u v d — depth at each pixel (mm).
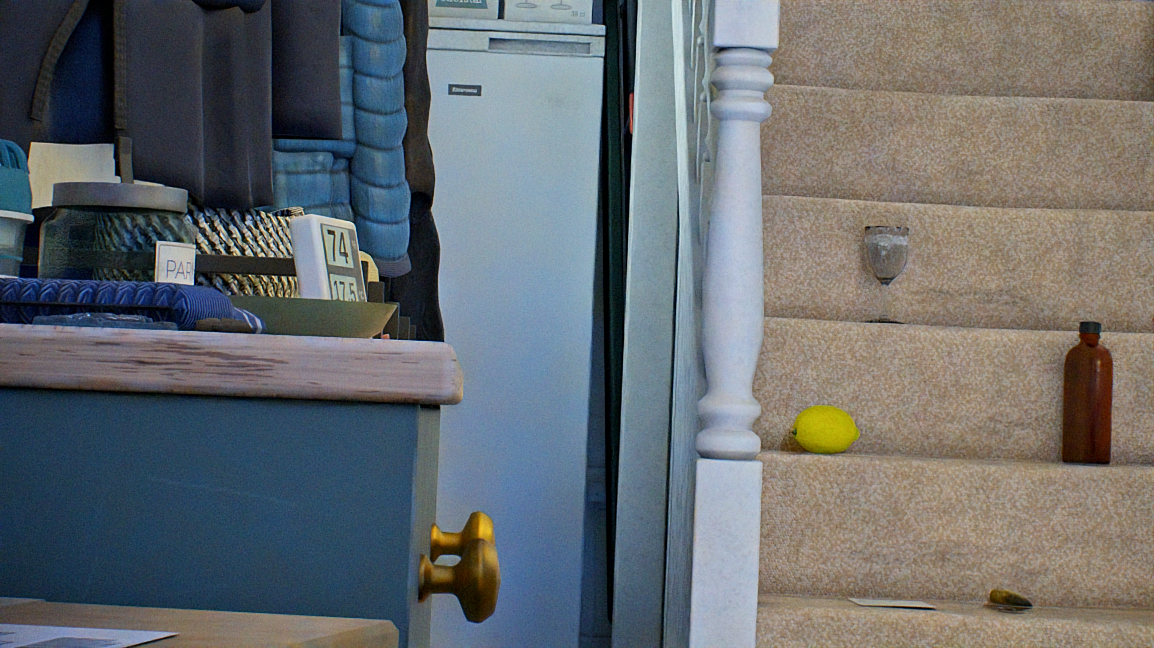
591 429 6668
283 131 2140
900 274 4866
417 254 4150
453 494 6005
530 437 6022
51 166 2754
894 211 4864
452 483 6006
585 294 6050
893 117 5107
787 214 4854
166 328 1176
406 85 4028
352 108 3763
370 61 3755
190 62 2072
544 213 6058
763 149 5097
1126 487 4393
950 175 5114
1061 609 4321
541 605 5997
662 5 5896
